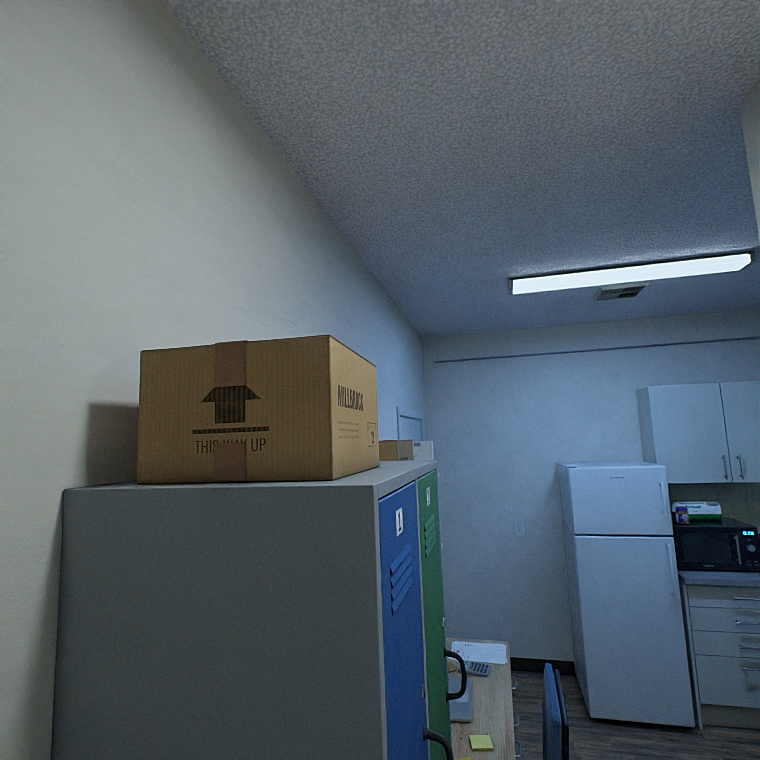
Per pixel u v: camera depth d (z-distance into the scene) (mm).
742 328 3633
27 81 651
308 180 1629
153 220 882
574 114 1342
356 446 753
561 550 3760
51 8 697
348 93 1228
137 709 594
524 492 3878
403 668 639
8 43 628
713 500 3540
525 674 3673
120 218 802
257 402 660
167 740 579
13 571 588
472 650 2488
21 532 601
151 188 882
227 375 673
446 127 1378
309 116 1309
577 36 1078
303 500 573
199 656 582
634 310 3554
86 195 736
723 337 3657
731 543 3098
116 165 801
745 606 2939
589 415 3826
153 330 862
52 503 645
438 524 1080
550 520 3805
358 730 525
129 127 837
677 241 2278
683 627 2950
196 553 599
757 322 3613
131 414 796
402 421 3094
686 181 1728
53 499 647
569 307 3401
